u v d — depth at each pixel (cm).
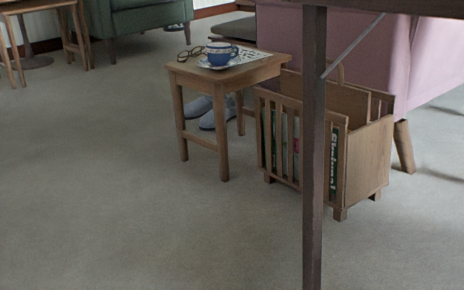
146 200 152.7
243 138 190.7
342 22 150.2
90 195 158.1
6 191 164.6
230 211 143.6
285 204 145.0
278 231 132.8
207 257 124.7
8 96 262.5
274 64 156.0
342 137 121.3
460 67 170.5
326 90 134.5
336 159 131.2
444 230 128.0
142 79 274.1
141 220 142.5
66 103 244.9
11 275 123.6
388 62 142.3
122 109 231.0
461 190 145.2
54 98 253.7
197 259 124.2
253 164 170.0
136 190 159.0
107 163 178.8
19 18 309.1
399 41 138.6
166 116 218.5
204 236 133.1
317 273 98.0
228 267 120.5
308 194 89.7
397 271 114.9
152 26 314.5
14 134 211.5
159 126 208.2
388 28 138.6
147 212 146.3
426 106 207.7
